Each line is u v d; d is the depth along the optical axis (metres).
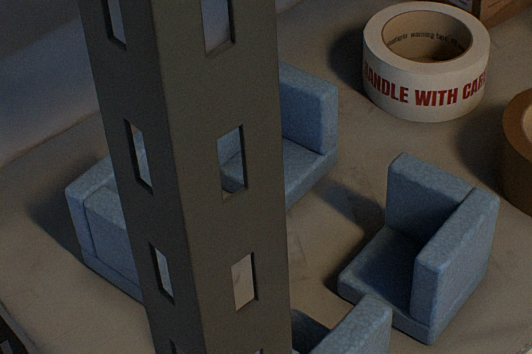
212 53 0.216
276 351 0.312
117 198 0.555
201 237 0.249
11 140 0.736
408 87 0.688
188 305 0.275
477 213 0.528
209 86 0.220
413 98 0.693
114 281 0.595
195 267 0.254
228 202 0.249
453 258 0.506
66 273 0.612
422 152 0.681
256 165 0.249
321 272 0.600
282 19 0.824
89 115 0.783
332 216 0.638
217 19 0.831
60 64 0.731
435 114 0.700
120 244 0.554
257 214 0.261
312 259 0.609
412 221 0.578
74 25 0.721
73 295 0.597
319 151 0.652
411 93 0.690
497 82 0.739
